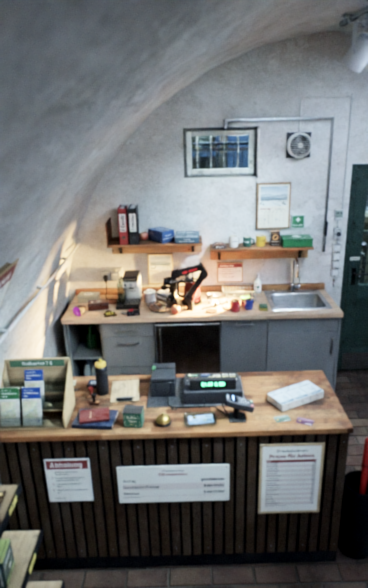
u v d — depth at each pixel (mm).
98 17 691
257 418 2645
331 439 2581
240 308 4243
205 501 2710
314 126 4193
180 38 1370
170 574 2846
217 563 2896
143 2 785
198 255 4568
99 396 2887
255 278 4652
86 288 4657
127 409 2589
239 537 2802
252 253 4537
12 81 662
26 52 609
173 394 2853
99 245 4524
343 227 4495
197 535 2792
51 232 3083
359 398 4536
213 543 2838
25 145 1140
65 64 760
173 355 4216
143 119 3994
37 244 2687
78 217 4148
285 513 2746
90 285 4656
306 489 2683
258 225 4446
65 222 3497
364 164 4302
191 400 2770
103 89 1293
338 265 4567
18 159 1205
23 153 1200
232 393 2758
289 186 4330
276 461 2617
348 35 3958
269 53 3996
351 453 3813
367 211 6718
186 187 4354
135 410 2579
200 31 1486
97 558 2871
